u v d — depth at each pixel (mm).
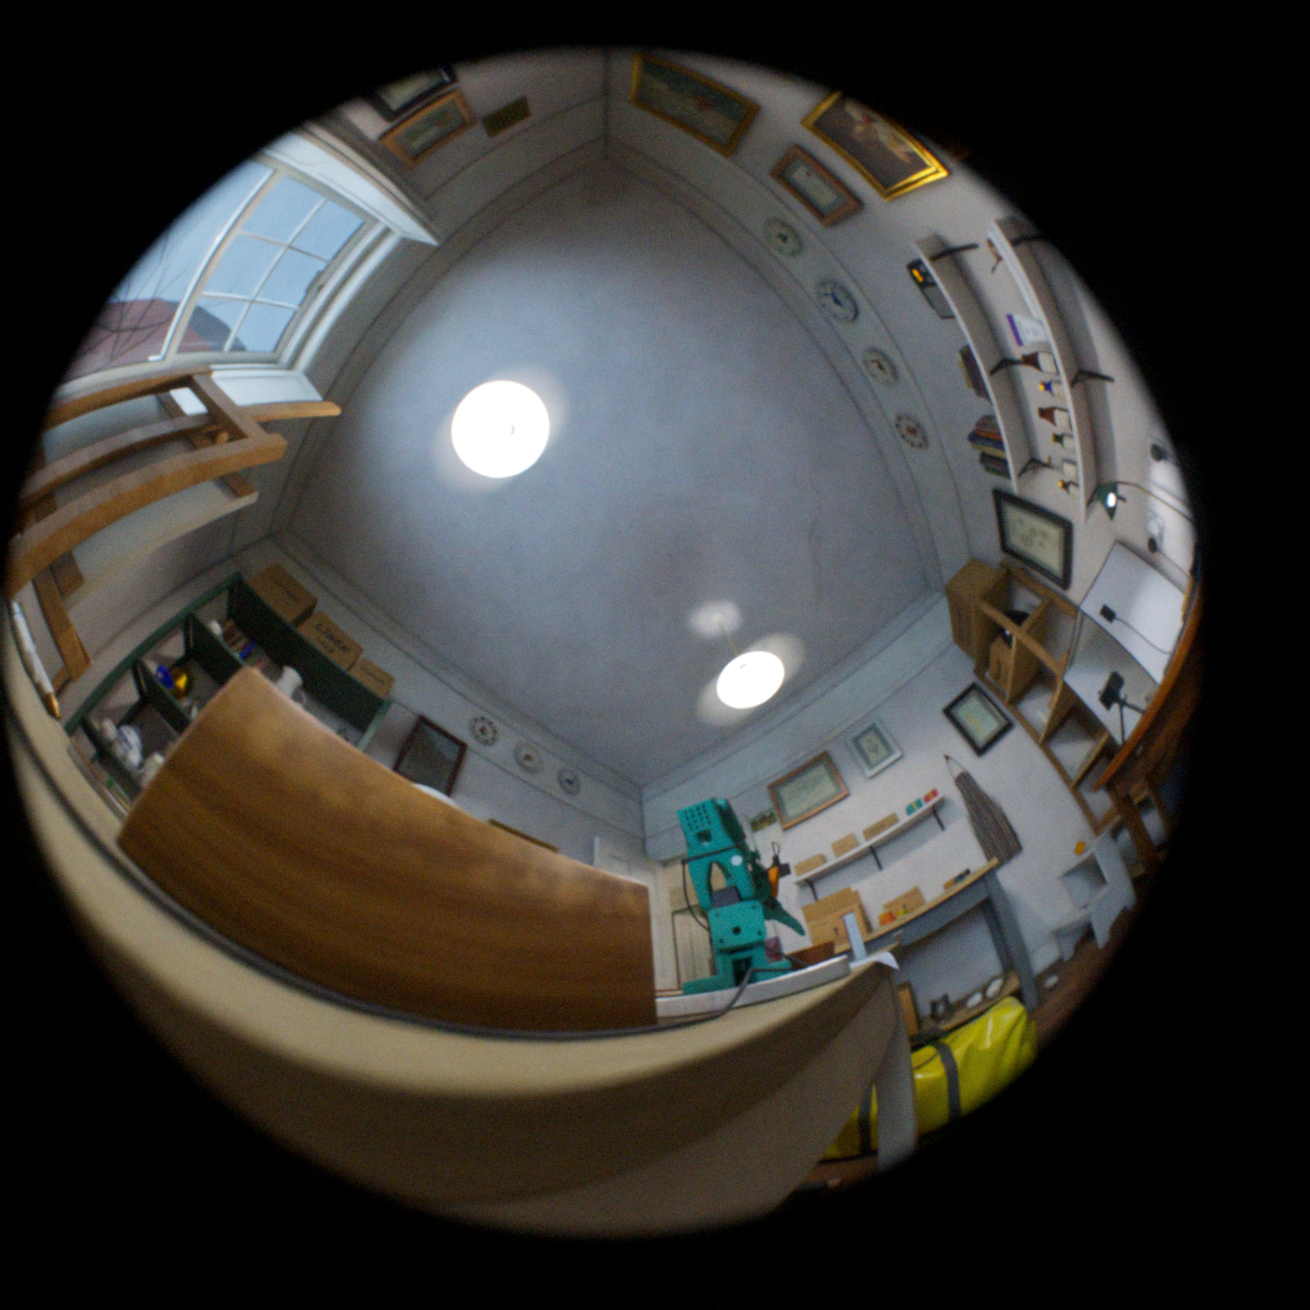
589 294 1287
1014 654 1031
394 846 111
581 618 2390
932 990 653
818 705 2636
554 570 2200
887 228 343
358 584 2208
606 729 2978
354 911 81
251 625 1334
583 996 113
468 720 2505
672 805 3139
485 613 2362
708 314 1333
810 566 2162
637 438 1761
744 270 1137
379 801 118
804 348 1381
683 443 1770
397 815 121
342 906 79
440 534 2045
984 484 1009
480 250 1065
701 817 389
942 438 1115
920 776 1614
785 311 1261
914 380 995
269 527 1770
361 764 122
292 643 1400
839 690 2551
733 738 3043
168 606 963
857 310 926
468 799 2065
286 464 1503
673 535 2076
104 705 443
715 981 206
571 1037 70
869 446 1669
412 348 1386
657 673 2649
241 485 347
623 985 130
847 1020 87
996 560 1231
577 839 2515
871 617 2374
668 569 2198
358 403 1525
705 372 1534
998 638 1270
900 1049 136
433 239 714
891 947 261
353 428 1610
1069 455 358
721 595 2295
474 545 2095
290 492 1724
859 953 325
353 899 83
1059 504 542
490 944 108
